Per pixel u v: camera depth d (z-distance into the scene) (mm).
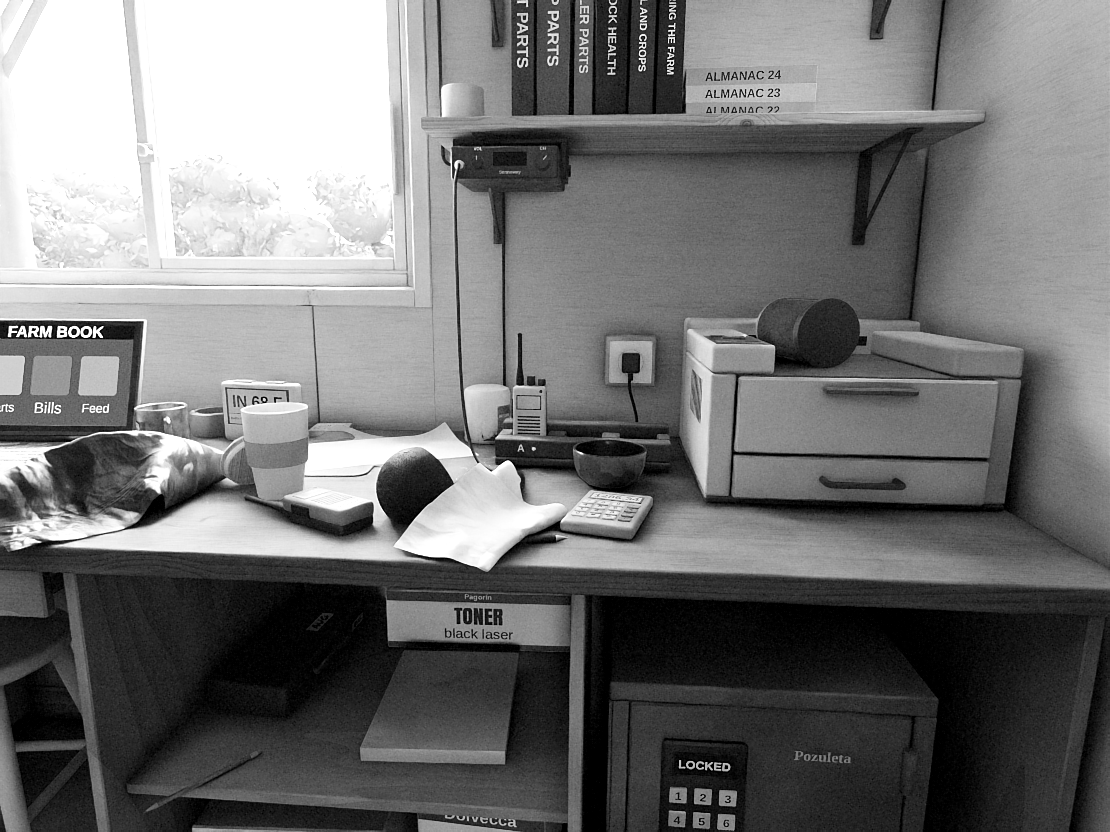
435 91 1367
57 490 959
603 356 1439
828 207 1348
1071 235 902
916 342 1082
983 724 1001
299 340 1486
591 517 903
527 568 790
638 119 1110
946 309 1230
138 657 1011
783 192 1350
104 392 1306
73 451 982
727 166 1349
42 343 1318
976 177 1139
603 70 1123
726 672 921
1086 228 874
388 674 1264
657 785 920
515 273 1422
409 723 1090
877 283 1368
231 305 1484
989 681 988
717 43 1309
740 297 1394
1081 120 888
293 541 858
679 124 1106
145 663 1027
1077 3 900
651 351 1373
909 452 965
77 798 1452
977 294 1128
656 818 930
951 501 973
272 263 1539
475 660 1272
